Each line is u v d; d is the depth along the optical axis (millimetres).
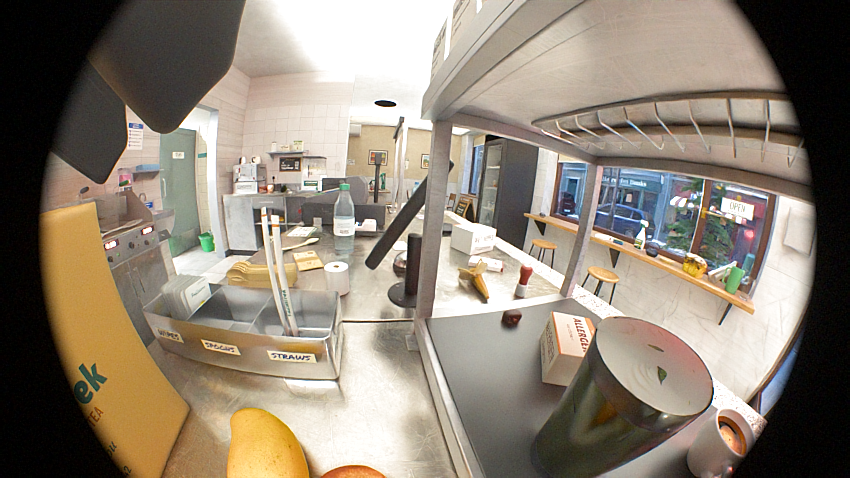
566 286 379
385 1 1075
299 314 284
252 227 2232
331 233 792
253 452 70
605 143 208
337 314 259
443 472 120
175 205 1805
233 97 1808
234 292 246
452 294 460
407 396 209
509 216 2860
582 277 1987
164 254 1091
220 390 140
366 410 182
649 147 169
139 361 57
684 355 56
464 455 114
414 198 312
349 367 240
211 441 80
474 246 715
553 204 2694
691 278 725
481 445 120
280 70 2042
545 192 2658
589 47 68
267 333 221
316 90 2392
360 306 381
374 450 137
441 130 235
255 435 86
